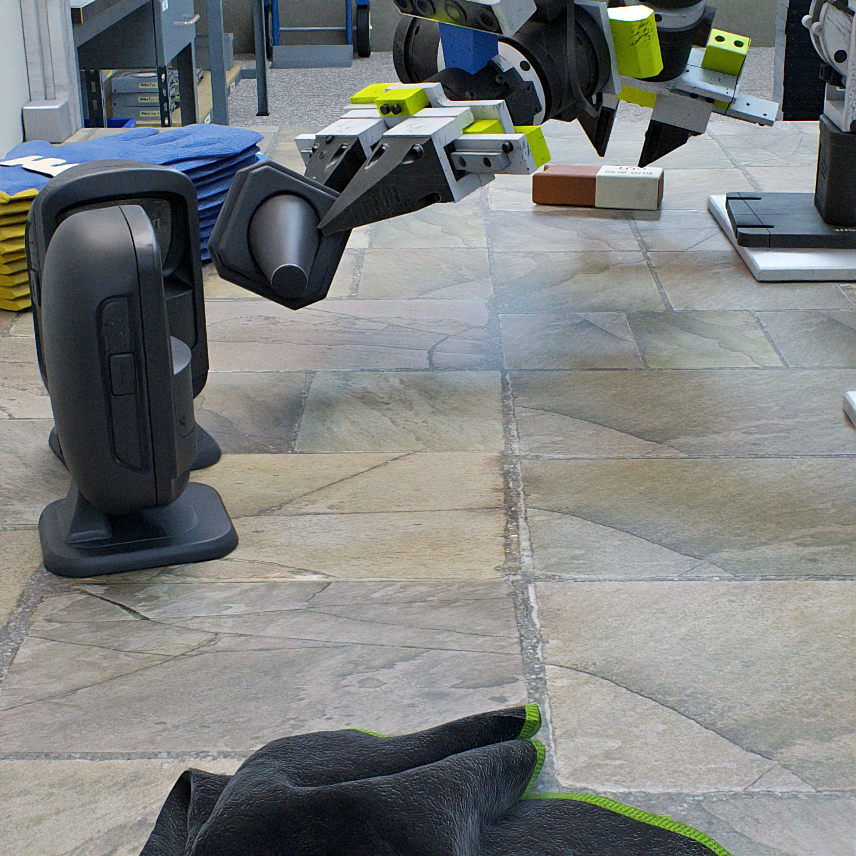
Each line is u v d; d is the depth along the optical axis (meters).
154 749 0.530
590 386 0.860
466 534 0.685
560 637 0.599
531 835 0.470
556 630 0.604
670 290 1.030
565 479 0.740
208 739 0.536
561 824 0.473
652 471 0.748
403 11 0.887
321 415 0.823
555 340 0.935
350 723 0.544
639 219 1.210
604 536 0.682
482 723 0.486
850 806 0.495
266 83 5.684
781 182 1.323
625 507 0.710
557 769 0.516
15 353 0.925
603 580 0.643
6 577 0.652
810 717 0.544
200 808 0.469
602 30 0.913
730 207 1.155
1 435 0.802
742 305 0.997
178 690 0.566
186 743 0.534
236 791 0.457
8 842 0.483
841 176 1.087
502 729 0.488
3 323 0.980
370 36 7.067
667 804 0.497
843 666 0.576
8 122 1.468
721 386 0.857
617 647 0.591
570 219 1.212
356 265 1.096
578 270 1.077
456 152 0.825
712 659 0.582
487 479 0.742
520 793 0.491
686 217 1.214
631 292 1.027
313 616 0.617
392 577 0.648
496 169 0.804
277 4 6.982
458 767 0.464
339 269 1.087
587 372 0.881
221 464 0.763
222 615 0.619
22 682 0.573
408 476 0.746
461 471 0.751
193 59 3.366
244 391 0.859
